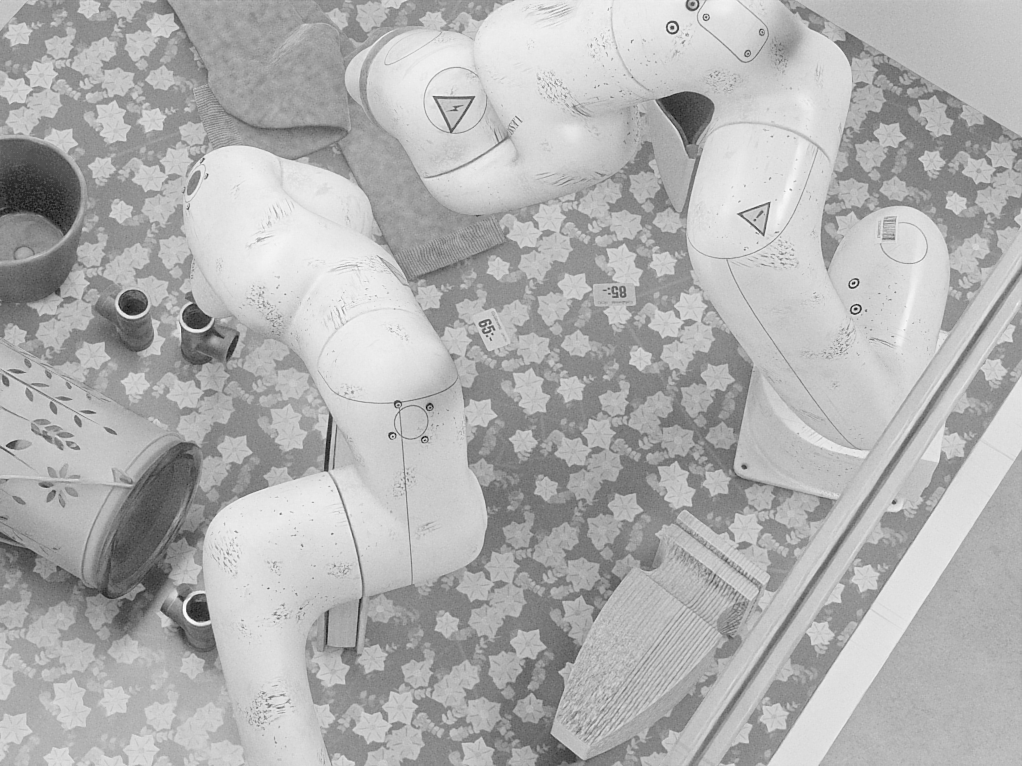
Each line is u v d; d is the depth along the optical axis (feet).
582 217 6.992
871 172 7.119
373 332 5.318
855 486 4.076
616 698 6.229
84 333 6.741
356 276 5.512
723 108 5.496
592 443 6.731
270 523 5.340
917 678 9.502
